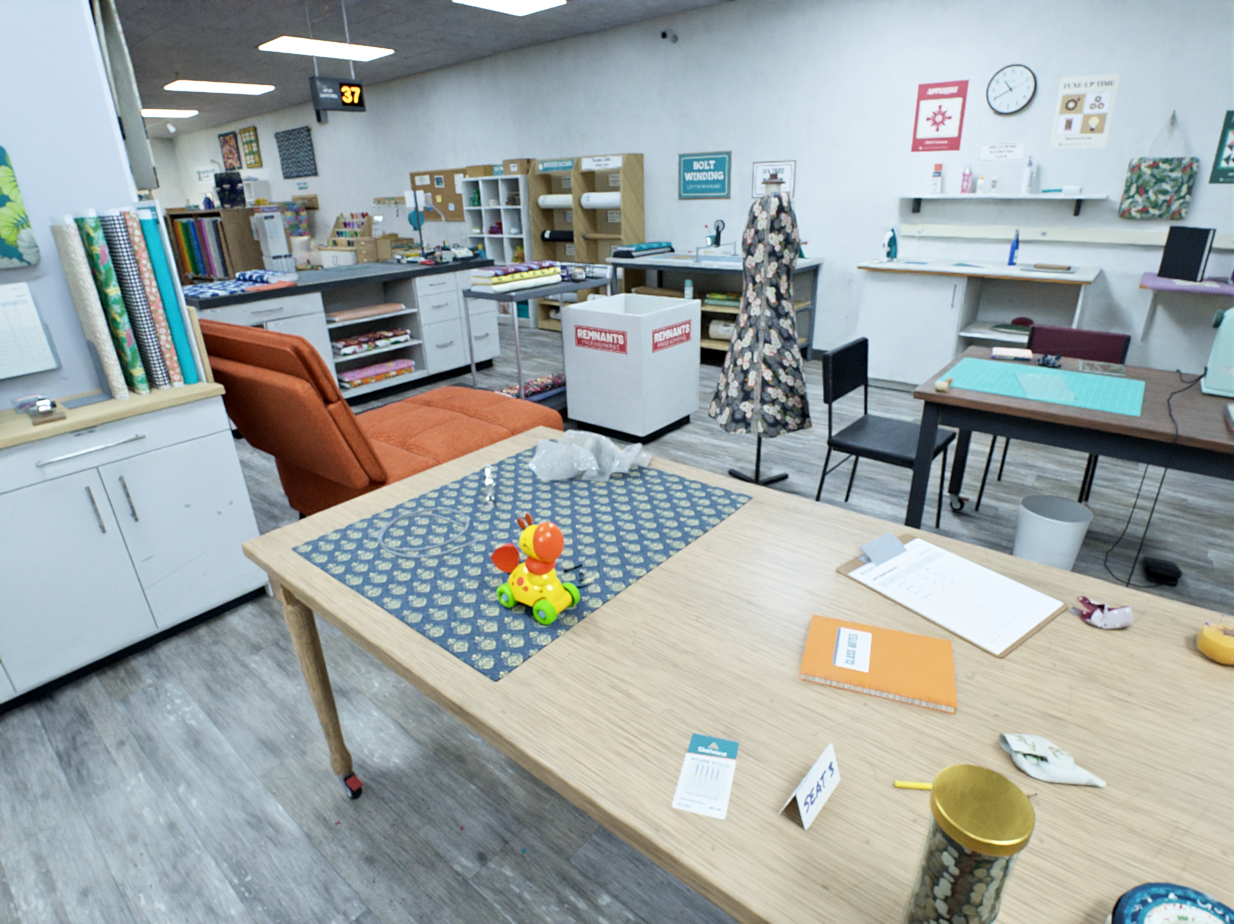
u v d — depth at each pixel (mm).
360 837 1542
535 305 7237
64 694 2012
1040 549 2380
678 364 3907
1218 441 1719
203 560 2258
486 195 7145
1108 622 1003
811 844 697
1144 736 808
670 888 1409
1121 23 3661
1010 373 2363
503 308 7563
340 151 9140
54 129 1945
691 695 915
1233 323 1991
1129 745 797
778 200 2629
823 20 4692
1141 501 3014
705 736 844
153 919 1354
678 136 5751
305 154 9700
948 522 2895
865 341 2764
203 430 2163
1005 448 3168
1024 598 1088
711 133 5545
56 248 2022
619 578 1192
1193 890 563
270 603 2467
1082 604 1070
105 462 1960
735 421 2933
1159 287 3470
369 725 1880
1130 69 3706
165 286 2066
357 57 6535
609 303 4172
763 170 5350
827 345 5508
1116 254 4050
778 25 4903
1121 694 879
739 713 880
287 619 1418
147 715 1926
